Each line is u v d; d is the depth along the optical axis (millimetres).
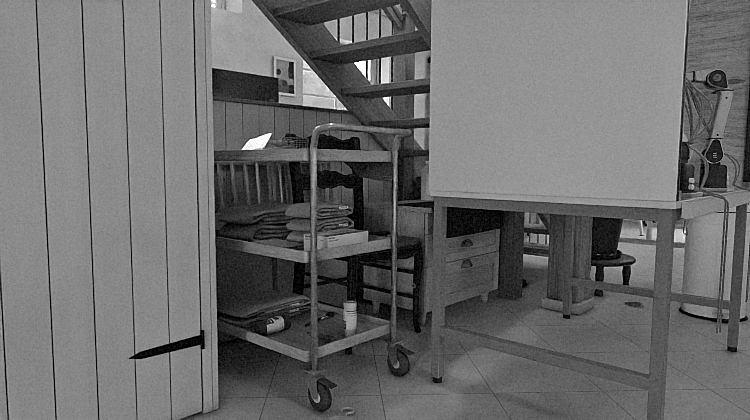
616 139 1526
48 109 1371
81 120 1431
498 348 1840
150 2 1547
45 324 1398
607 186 1550
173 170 1632
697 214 1500
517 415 1772
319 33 3149
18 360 1358
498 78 1759
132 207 1547
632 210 1524
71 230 1430
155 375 1632
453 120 1885
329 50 2997
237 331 2042
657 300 1495
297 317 2279
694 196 1638
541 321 2839
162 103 1597
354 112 3417
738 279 2360
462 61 1846
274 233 2212
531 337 2575
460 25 1842
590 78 1563
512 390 1968
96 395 1506
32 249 1365
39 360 1393
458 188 1889
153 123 1577
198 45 1666
